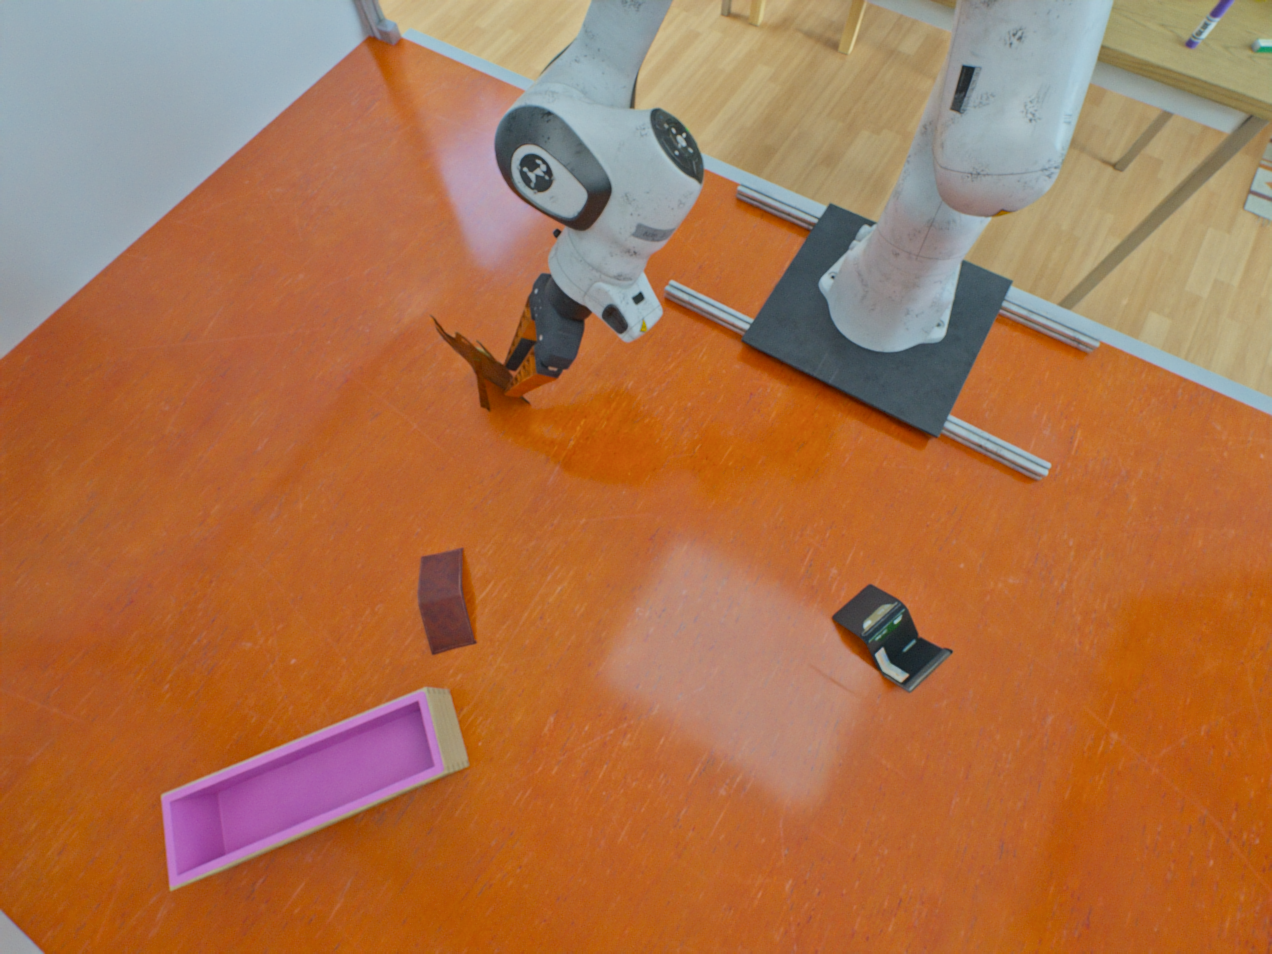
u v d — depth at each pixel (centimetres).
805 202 99.3
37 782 69.6
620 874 65.2
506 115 51.3
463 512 80.5
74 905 65.1
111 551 79.5
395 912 64.3
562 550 78.4
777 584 76.3
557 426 84.9
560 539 78.9
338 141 105.9
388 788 61.1
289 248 97.4
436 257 96.2
